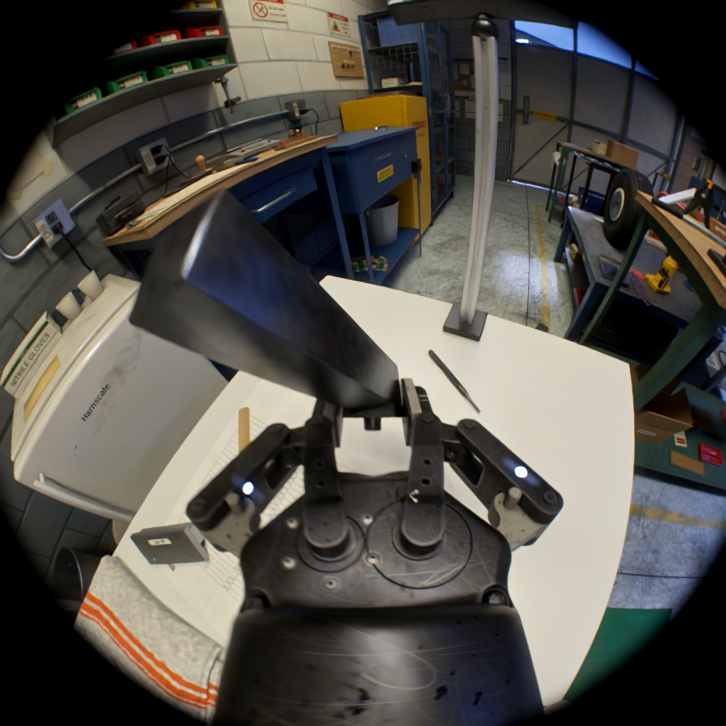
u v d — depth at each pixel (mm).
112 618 127
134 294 397
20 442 189
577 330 1021
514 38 1285
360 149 790
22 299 314
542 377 325
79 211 406
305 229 1411
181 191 489
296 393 365
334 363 77
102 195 454
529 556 196
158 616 153
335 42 859
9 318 281
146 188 583
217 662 134
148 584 193
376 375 114
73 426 275
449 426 118
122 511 374
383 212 1352
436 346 384
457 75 2007
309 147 577
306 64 838
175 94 472
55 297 421
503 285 1508
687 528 445
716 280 176
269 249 55
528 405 304
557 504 67
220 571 217
